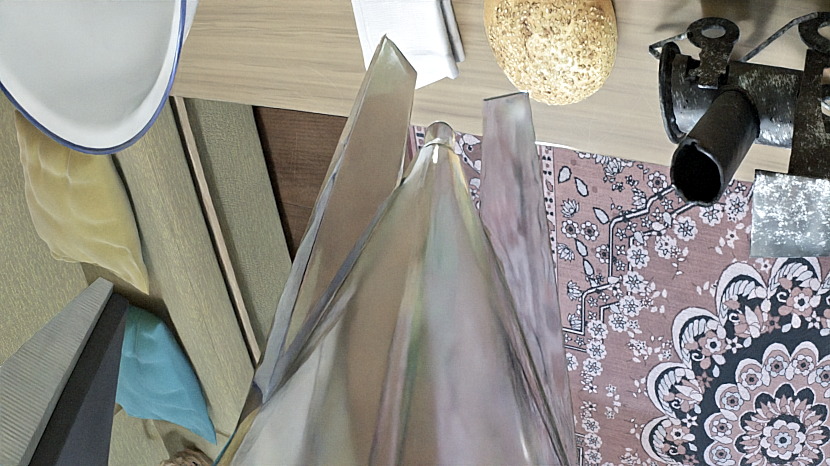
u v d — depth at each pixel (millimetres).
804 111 256
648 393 1693
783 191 235
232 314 1673
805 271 1319
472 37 414
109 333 60
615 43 359
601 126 404
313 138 1785
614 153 408
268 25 479
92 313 60
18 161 1542
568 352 1747
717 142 242
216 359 1657
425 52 420
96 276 1733
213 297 1601
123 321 64
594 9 344
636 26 363
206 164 1602
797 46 322
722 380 1564
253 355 1797
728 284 1430
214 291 1602
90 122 471
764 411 1547
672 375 1628
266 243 1850
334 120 1722
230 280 1675
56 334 55
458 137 1573
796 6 312
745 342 1480
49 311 1719
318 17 457
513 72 373
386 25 421
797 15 314
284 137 1831
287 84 499
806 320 1372
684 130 315
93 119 472
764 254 254
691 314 1515
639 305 1572
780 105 278
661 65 308
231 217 1705
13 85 491
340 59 466
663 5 349
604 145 409
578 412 1841
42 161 1344
